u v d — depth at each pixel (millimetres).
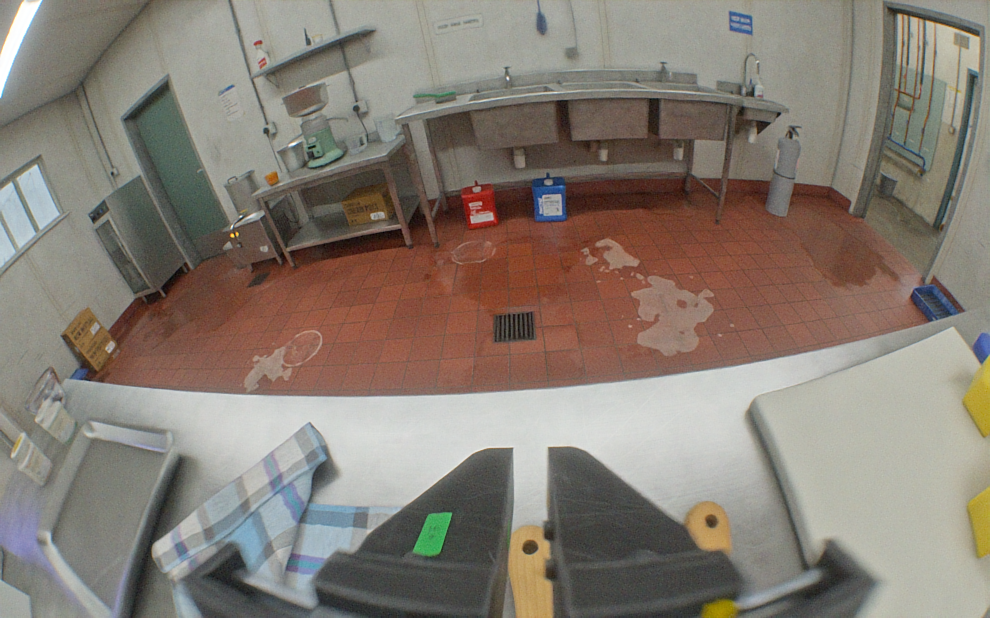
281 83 2009
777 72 1598
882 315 1098
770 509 170
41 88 879
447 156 2453
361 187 2446
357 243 2615
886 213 1839
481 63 1968
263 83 1990
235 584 54
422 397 315
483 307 1753
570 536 70
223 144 2305
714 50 1645
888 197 2089
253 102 2086
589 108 1654
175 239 2975
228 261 3086
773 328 1276
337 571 51
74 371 1914
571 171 2470
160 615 147
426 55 1936
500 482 100
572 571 51
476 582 51
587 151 2348
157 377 1817
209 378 1707
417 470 259
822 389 205
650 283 1671
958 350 142
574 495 88
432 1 1666
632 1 1540
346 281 2201
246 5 1518
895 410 156
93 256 2250
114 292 2576
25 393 1266
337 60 1932
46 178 1473
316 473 267
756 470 196
